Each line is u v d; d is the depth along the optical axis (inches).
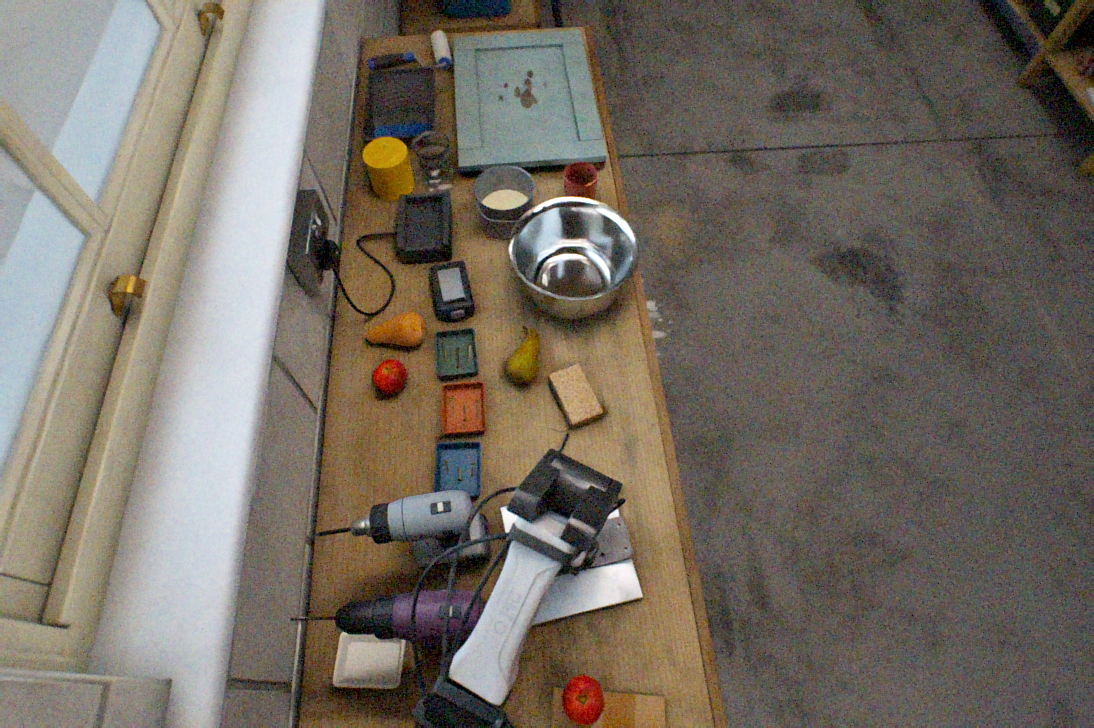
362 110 62.54
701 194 103.64
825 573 74.16
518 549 24.68
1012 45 124.21
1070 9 105.76
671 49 122.49
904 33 125.80
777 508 78.00
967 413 84.44
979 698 67.69
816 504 78.26
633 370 48.22
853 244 98.69
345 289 51.80
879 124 112.38
